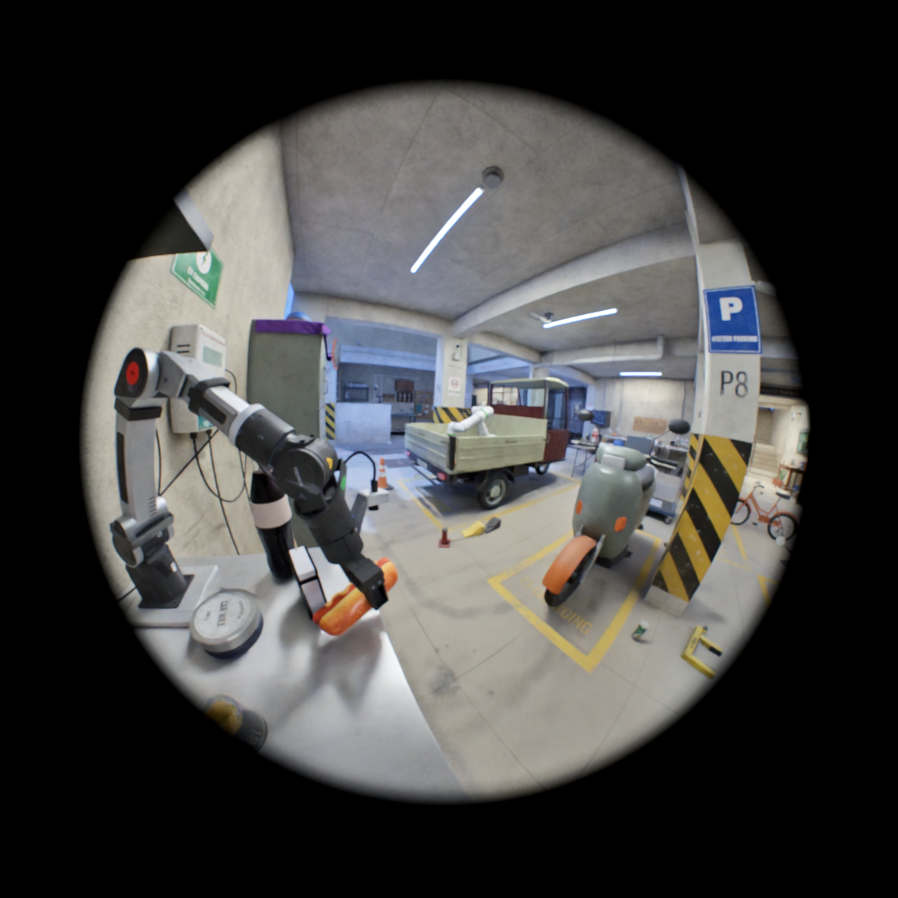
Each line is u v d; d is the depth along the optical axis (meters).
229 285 0.522
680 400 3.857
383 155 0.576
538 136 0.412
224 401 0.162
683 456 3.852
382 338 5.581
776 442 2.671
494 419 3.469
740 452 0.530
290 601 0.266
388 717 0.128
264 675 0.134
